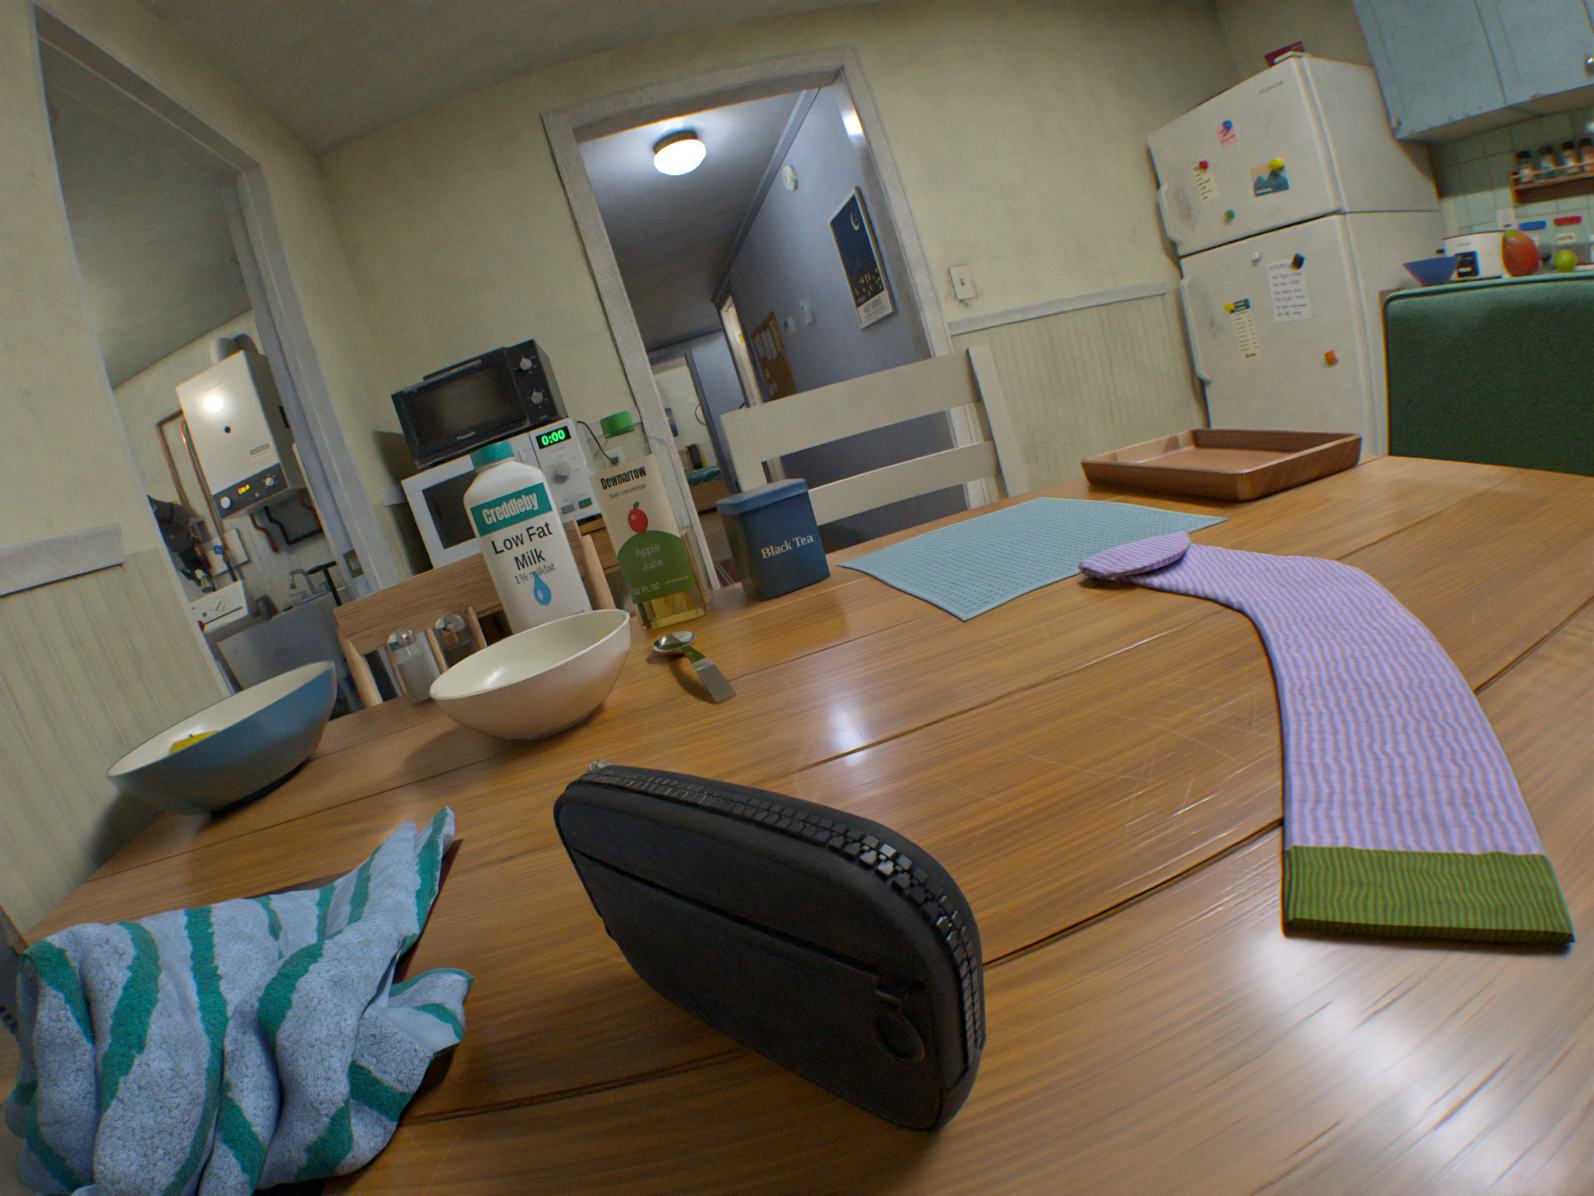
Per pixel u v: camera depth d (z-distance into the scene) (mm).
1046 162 1848
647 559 664
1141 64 1729
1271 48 1523
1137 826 210
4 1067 240
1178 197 1765
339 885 345
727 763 367
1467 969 102
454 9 1255
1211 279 1799
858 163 1927
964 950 113
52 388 613
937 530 728
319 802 514
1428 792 150
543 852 334
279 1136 161
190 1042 155
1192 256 1837
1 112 496
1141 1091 125
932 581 555
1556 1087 65
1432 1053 92
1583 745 127
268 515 2728
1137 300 2007
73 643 597
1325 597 287
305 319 1421
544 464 1644
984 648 398
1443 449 532
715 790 152
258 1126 157
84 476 657
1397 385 576
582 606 658
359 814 461
